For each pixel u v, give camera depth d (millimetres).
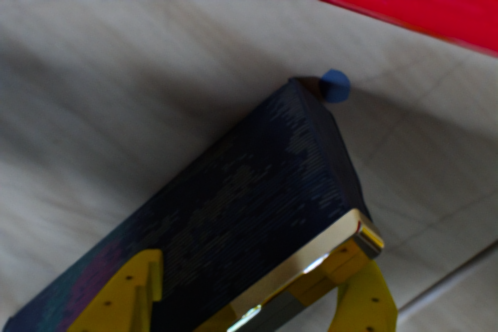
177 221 216
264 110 221
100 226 246
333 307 276
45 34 210
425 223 260
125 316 171
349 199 180
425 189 252
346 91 229
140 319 186
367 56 224
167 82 222
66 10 207
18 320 252
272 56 221
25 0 204
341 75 226
